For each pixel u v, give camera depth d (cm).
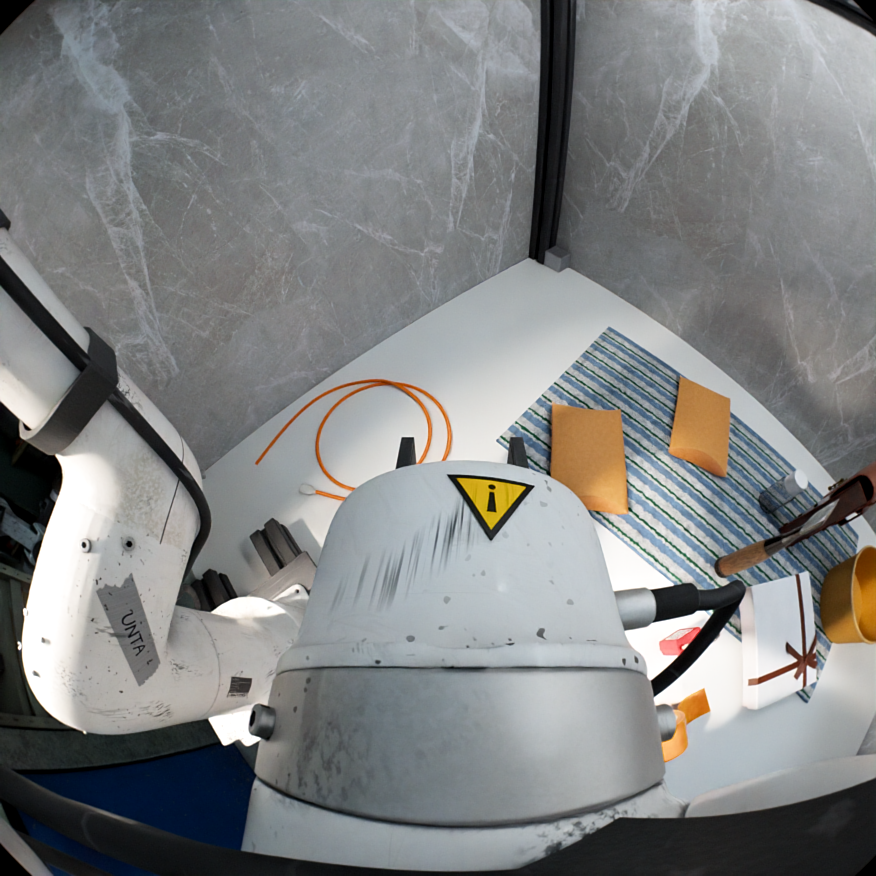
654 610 7.3
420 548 6.7
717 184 32.5
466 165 43.5
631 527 39.9
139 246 23.6
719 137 27.0
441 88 31.4
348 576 6.7
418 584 6.1
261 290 37.8
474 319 59.8
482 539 6.8
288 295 41.0
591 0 21.2
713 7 11.3
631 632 34.0
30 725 23.3
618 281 59.7
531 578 6.2
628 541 39.1
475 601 5.8
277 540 38.4
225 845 43.4
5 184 8.0
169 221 24.4
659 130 33.2
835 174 16.5
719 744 24.2
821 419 37.5
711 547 37.1
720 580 34.8
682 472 42.8
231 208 28.3
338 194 35.6
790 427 44.0
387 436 49.2
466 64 29.9
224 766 75.7
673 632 33.1
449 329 58.9
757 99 18.4
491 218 54.8
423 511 7.5
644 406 48.5
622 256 55.2
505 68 32.7
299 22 16.4
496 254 62.3
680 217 41.2
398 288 53.0
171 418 38.9
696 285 46.8
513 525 7.2
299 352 48.4
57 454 9.5
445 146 39.0
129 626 10.1
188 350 35.5
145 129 16.0
